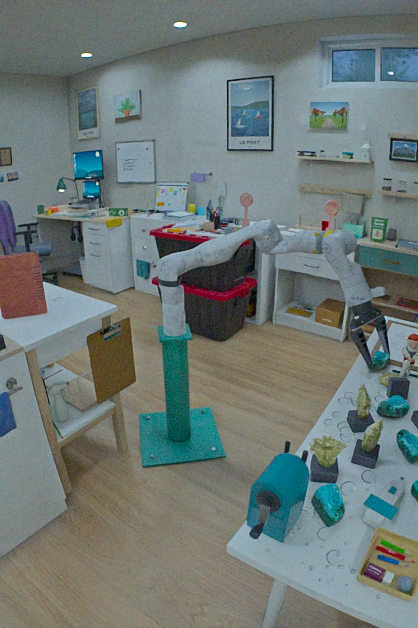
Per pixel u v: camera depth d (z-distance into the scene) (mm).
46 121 3985
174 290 1481
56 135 4154
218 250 1325
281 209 3055
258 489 517
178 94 3230
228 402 2094
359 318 968
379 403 802
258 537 493
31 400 1164
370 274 2764
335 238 962
